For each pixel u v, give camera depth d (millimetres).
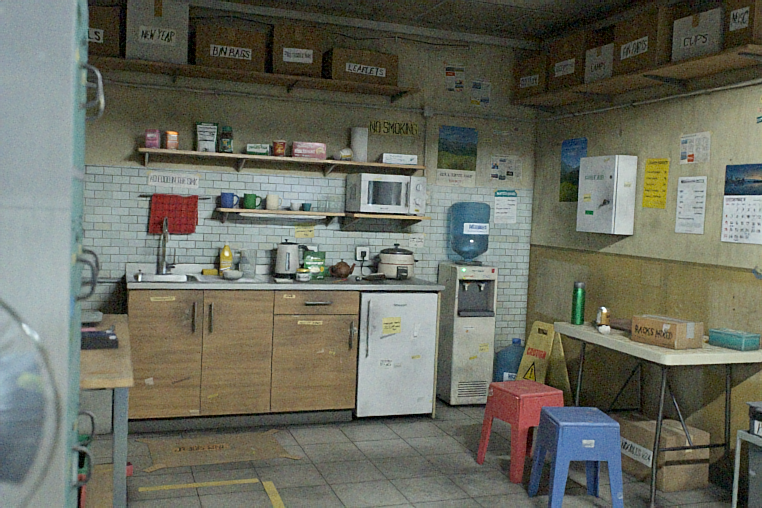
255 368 4356
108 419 4167
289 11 4817
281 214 4694
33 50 1411
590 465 3544
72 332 1627
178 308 4191
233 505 3262
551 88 4821
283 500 3341
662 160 4213
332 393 4520
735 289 3698
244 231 4843
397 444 4206
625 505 3456
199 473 3626
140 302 4123
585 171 4646
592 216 4567
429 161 5234
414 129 5180
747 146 3649
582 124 4950
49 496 1470
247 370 4342
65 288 1456
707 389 3857
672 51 3774
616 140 4608
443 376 5159
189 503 3263
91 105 1683
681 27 3720
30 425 1076
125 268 4618
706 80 3914
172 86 4640
